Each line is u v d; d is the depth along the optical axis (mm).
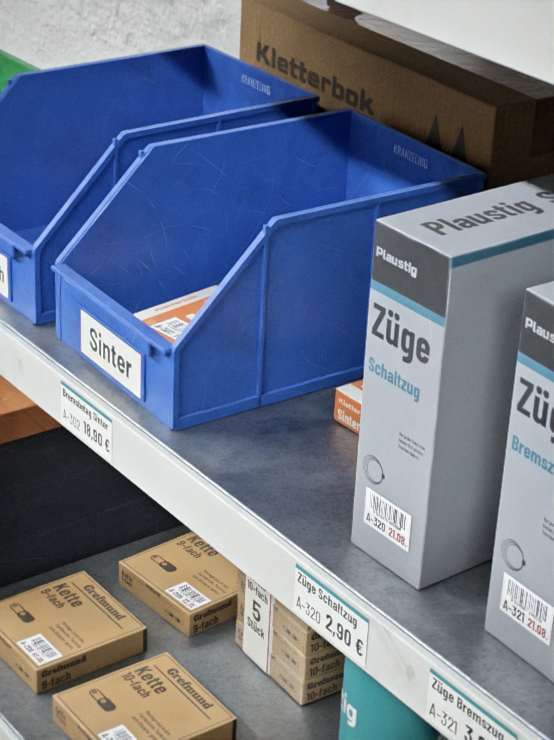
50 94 1260
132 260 1145
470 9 708
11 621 1405
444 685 837
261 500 969
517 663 843
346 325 1086
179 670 1357
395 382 867
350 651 898
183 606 1435
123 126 1310
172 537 1573
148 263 1153
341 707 1246
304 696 1358
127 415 1051
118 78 1290
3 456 1504
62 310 1126
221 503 970
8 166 1262
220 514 974
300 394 1083
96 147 1303
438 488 872
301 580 920
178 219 1153
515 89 1146
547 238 848
